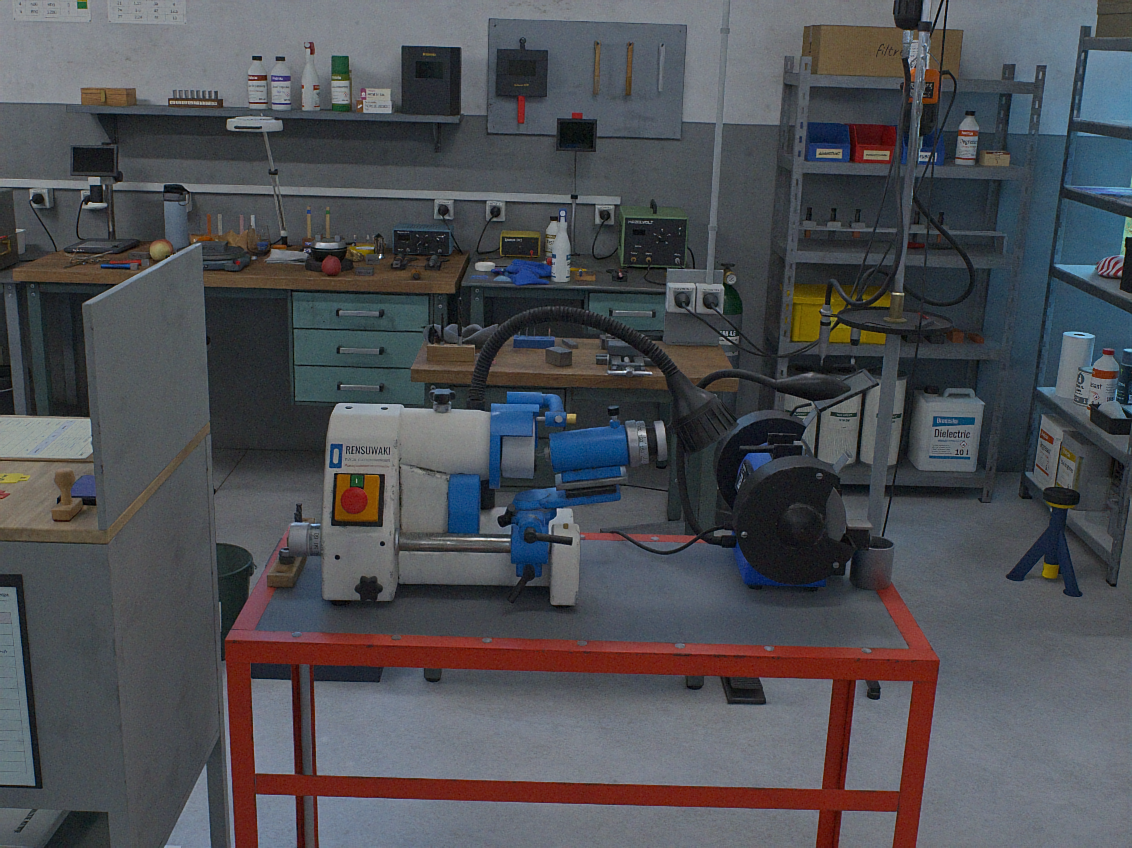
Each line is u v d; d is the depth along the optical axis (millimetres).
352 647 1844
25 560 1698
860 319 3330
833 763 2420
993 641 3774
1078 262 5090
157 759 1945
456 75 4730
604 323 2035
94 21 4844
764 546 1969
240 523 4509
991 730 3270
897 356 3339
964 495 5036
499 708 3307
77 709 1759
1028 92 4534
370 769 3010
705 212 5040
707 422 1995
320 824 2791
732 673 1854
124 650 1778
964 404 4917
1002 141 4929
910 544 4510
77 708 1759
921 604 4016
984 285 5085
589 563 2159
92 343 1618
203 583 2182
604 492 1986
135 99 4857
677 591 2058
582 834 2786
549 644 1860
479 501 2003
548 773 3017
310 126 4951
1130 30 4230
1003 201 5024
